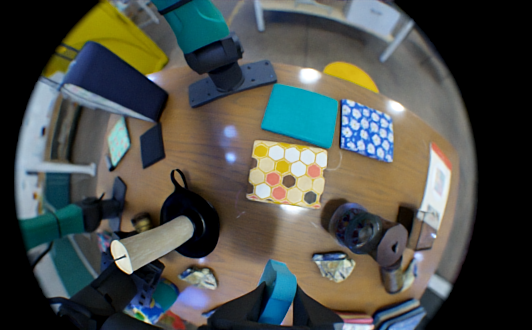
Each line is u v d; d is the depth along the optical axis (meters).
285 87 0.232
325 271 0.220
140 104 0.222
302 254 0.241
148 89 0.221
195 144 0.280
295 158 0.231
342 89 0.222
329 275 0.219
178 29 0.085
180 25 0.081
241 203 0.263
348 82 0.217
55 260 1.058
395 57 0.686
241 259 0.263
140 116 0.253
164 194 0.296
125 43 0.629
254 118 0.257
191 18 0.076
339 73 0.457
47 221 0.092
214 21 0.088
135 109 0.215
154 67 1.105
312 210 0.238
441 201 0.152
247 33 1.026
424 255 0.165
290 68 0.242
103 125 1.466
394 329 0.103
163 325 1.291
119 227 0.334
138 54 0.831
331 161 0.231
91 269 1.703
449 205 0.142
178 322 1.095
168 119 0.296
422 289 0.149
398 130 0.195
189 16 0.073
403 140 0.193
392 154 0.192
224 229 0.269
